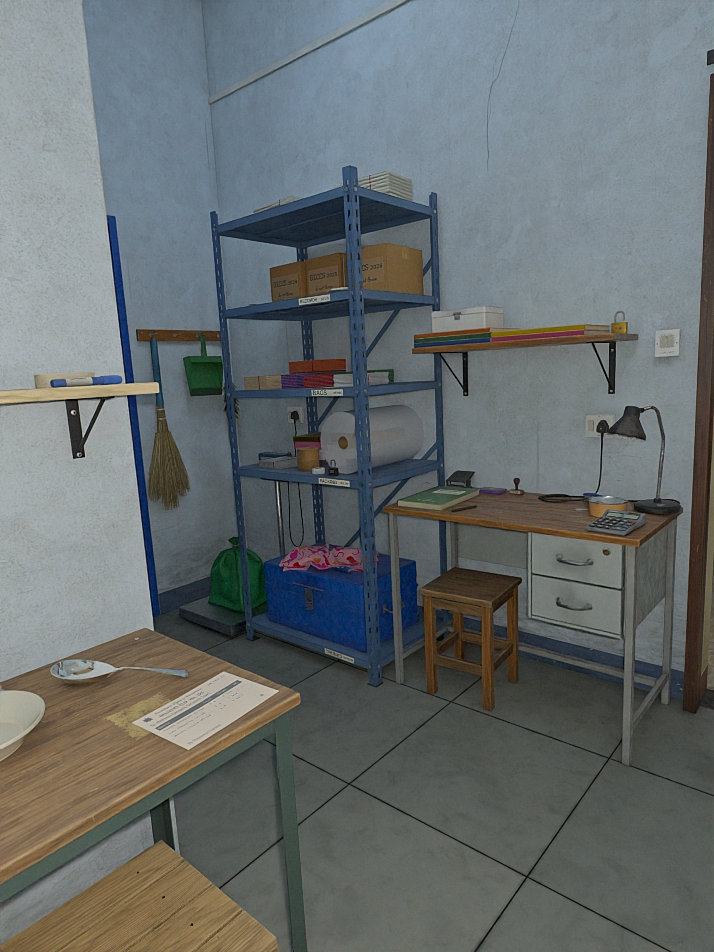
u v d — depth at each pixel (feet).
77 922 3.727
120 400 4.197
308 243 10.203
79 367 3.969
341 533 10.954
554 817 5.791
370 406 10.048
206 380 11.485
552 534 6.532
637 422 6.623
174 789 2.871
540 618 6.859
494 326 7.903
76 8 3.792
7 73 3.533
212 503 12.019
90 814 2.508
